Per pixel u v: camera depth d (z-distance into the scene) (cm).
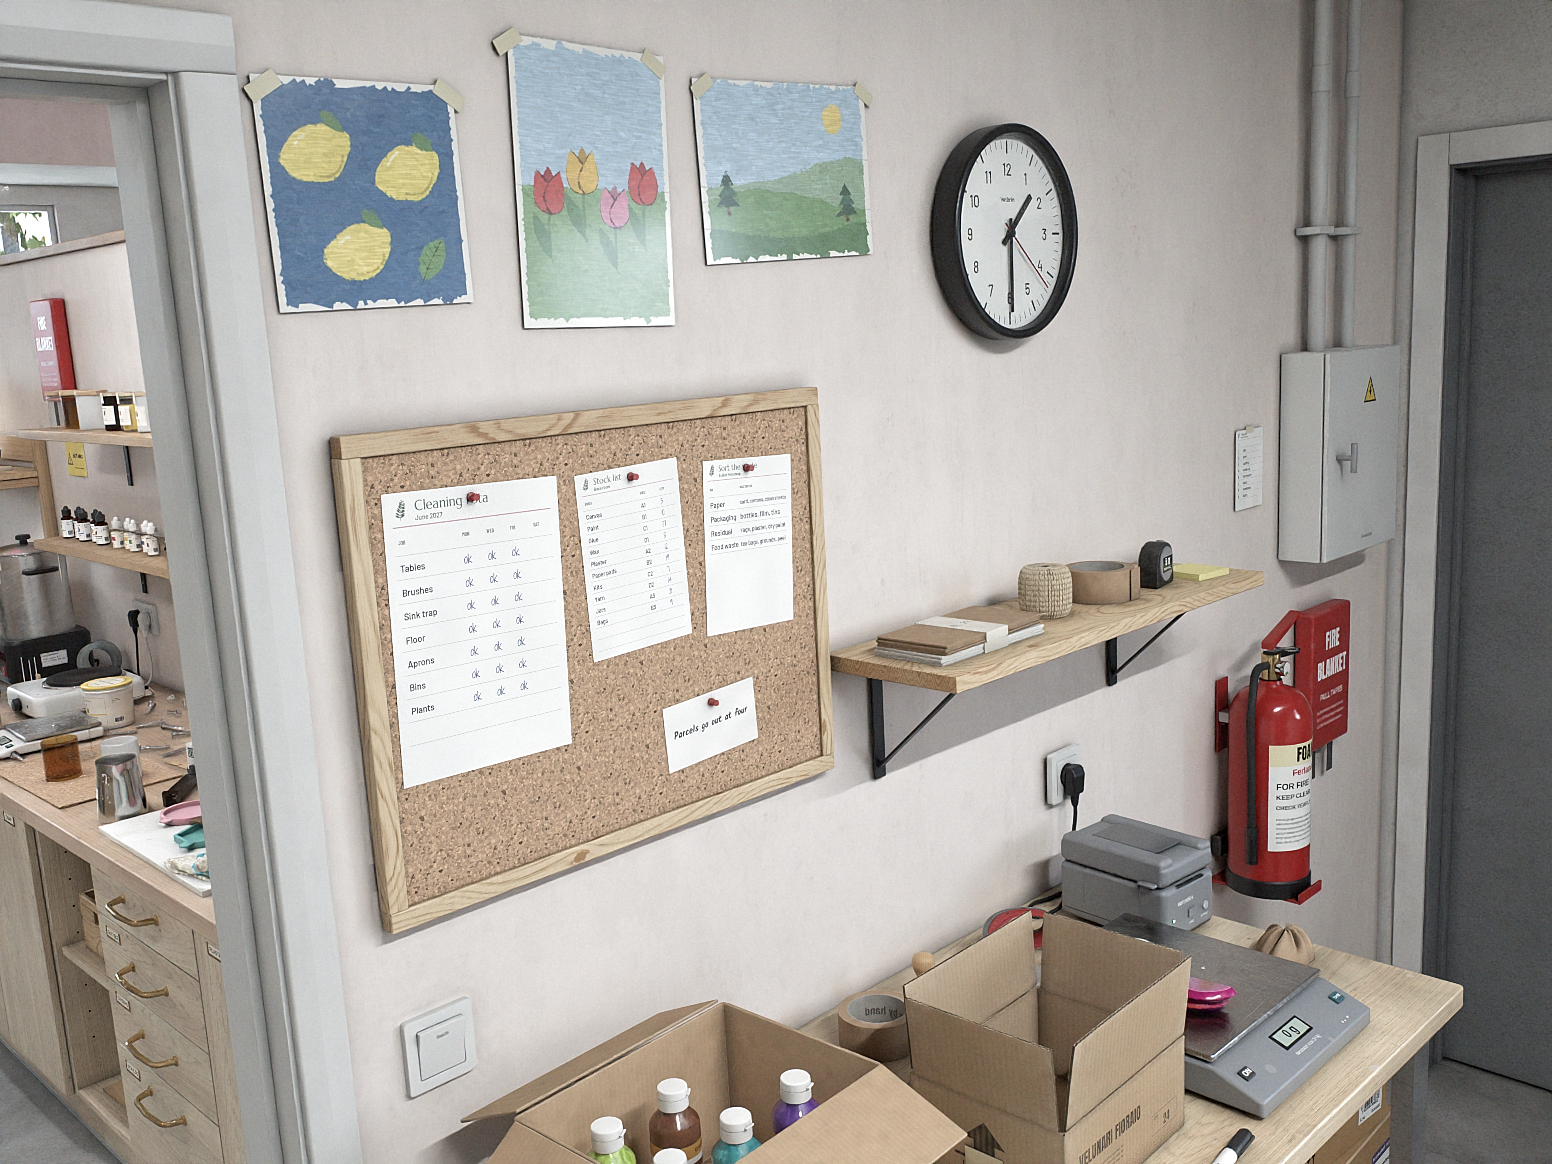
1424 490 307.4
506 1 144.4
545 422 149.8
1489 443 306.9
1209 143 245.1
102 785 281.1
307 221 131.3
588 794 159.3
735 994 182.0
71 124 964.0
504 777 151.0
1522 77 282.0
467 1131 154.4
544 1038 160.7
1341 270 286.2
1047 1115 143.8
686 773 169.6
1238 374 260.2
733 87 166.5
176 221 125.2
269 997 139.6
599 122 153.5
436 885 146.3
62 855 316.8
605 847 161.2
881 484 192.7
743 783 176.6
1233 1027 172.7
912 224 192.1
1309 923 305.5
